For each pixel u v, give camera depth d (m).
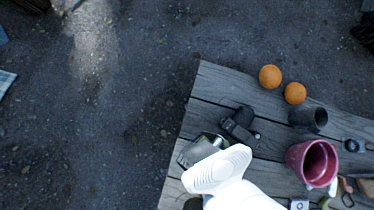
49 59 1.268
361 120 0.523
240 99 0.506
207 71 0.512
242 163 0.178
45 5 1.308
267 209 0.121
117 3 1.378
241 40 1.382
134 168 1.194
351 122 0.519
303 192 0.475
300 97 0.441
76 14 1.344
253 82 0.515
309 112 0.395
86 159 1.176
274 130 0.499
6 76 1.219
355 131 0.515
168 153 1.228
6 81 1.213
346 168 0.494
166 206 0.450
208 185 0.167
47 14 1.328
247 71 1.343
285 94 0.482
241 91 0.509
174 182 0.463
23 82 1.227
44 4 1.301
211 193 0.166
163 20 1.371
